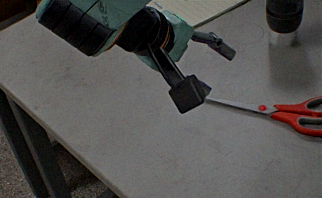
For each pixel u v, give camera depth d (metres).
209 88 0.589
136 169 0.724
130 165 0.731
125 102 0.826
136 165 0.729
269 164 0.702
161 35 0.473
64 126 0.803
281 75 0.827
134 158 0.739
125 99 0.831
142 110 0.808
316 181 0.672
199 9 0.978
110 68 0.892
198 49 0.900
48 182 1.220
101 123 0.798
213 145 0.739
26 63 0.932
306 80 0.812
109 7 0.344
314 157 0.701
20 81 0.897
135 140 0.764
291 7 0.815
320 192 0.659
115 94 0.842
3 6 2.097
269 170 0.695
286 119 0.745
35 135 1.117
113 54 0.919
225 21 0.950
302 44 0.876
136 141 0.762
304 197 0.657
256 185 0.680
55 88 0.872
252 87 0.815
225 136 0.748
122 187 0.704
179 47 0.505
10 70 0.923
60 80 0.885
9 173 1.792
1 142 1.906
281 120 0.751
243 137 0.743
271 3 0.824
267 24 0.870
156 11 0.476
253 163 0.707
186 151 0.737
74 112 0.823
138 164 0.730
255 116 0.769
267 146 0.725
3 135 1.932
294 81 0.813
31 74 0.907
